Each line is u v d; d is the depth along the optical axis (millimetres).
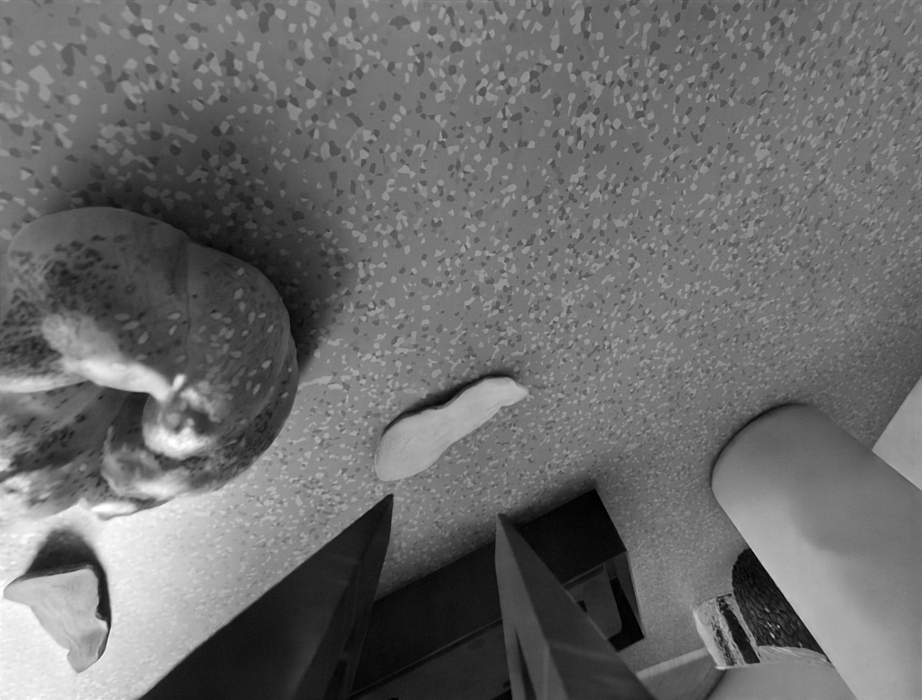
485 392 128
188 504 123
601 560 147
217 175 85
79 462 79
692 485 191
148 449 79
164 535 126
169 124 79
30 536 115
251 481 125
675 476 183
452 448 140
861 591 127
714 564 239
